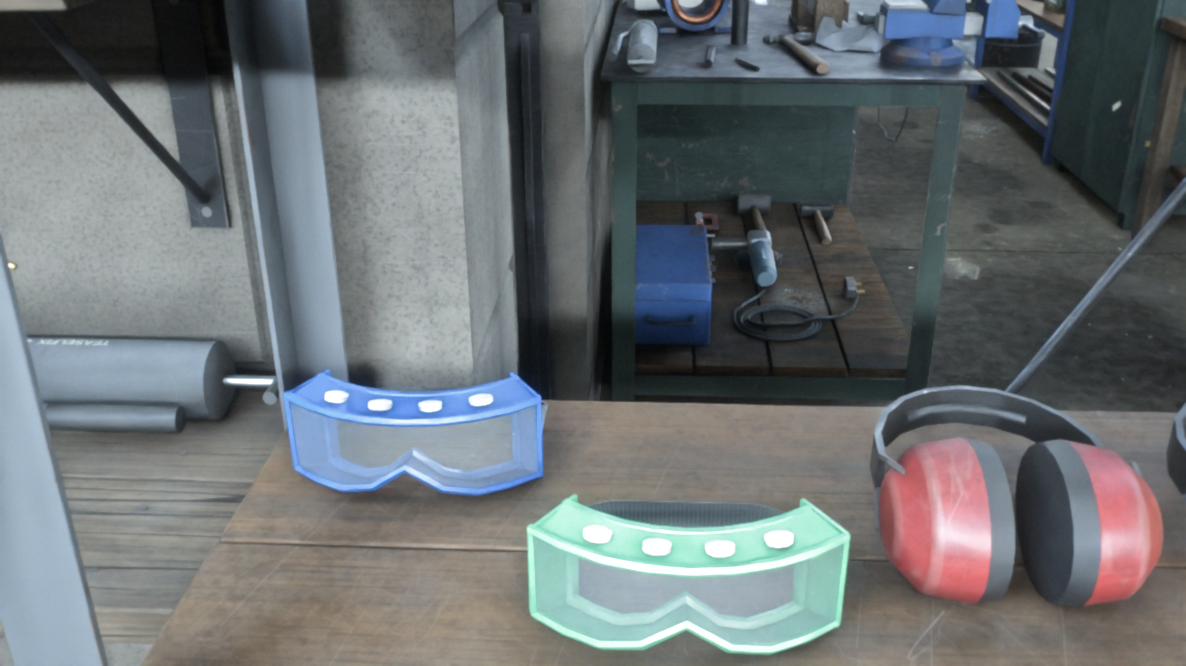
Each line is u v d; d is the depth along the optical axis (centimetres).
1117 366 292.2
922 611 56.9
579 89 198.4
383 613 57.0
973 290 339.3
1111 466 54.9
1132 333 310.7
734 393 246.3
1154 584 58.7
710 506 62.3
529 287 210.5
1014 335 309.9
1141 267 355.9
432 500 66.4
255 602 57.9
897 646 54.5
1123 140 380.9
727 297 279.0
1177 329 312.9
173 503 69.8
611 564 51.1
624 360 244.2
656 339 253.8
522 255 209.3
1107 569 52.7
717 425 74.4
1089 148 411.8
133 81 74.6
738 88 217.7
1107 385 282.5
